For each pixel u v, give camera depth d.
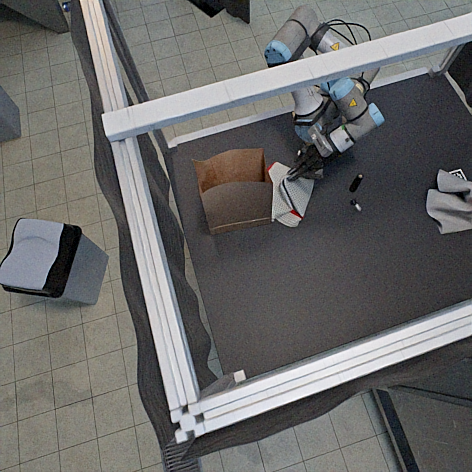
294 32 0.848
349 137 0.920
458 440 0.823
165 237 0.821
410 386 1.101
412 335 0.354
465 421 0.771
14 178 2.033
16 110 2.152
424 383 1.077
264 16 2.437
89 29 0.510
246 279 1.048
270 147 1.204
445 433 0.876
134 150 0.437
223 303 1.025
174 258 0.914
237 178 1.020
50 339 1.717
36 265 1.377
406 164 1.171
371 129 0.906
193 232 1.103
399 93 1.272
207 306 1.023
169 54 2.335
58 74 2.296
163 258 0.397
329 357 0.349
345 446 1.533
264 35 2.376
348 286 1.034
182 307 0.735
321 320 1.002
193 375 0.363
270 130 1.228
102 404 1.612
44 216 1.945
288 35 0.842
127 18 2.458
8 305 1.779
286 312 1.012
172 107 0.439
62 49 2.370
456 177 1.094
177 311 0.387
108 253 1.863
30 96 2.238
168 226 0.880
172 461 1.631
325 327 0.995
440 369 0.352
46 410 1.608
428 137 1.205
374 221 1.103
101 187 0.425
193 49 2.345
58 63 2.328
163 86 2.242
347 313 1.007
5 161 2.074
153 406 0.361
